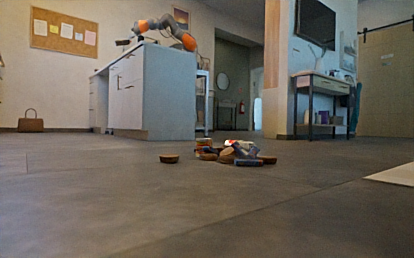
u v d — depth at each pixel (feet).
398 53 14.782
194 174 2.451
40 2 11.227
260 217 1.331
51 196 1.625
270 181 2.211
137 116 7.165
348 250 0.992
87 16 12.486
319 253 0.963
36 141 6.108
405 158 4.203
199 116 16.013
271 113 10.046
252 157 3.237
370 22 16.190
